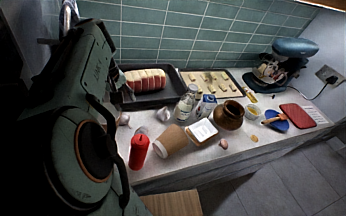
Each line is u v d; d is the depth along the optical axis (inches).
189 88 26.04
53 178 3.20
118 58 34.12
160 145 23.66
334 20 41.03
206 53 41.18
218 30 37.16
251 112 36.76
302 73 48.53
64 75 5.83
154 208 22.98
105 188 4.34
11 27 7.54
